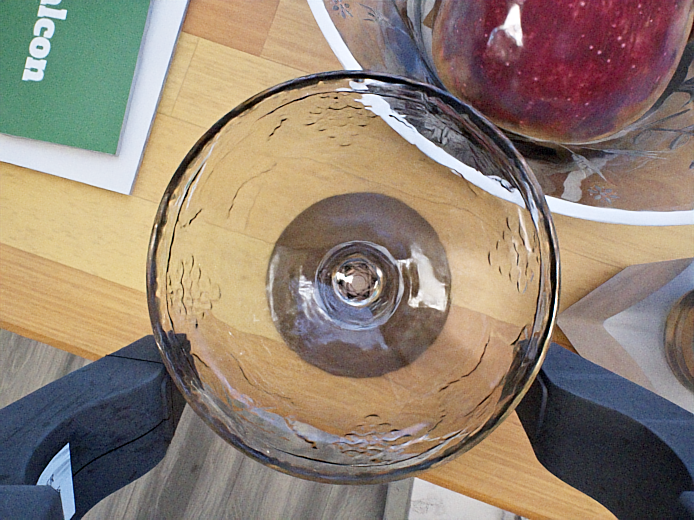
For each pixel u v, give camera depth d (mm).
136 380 120
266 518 1177
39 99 278
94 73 278
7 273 279
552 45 153
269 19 286
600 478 122
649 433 110
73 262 278
